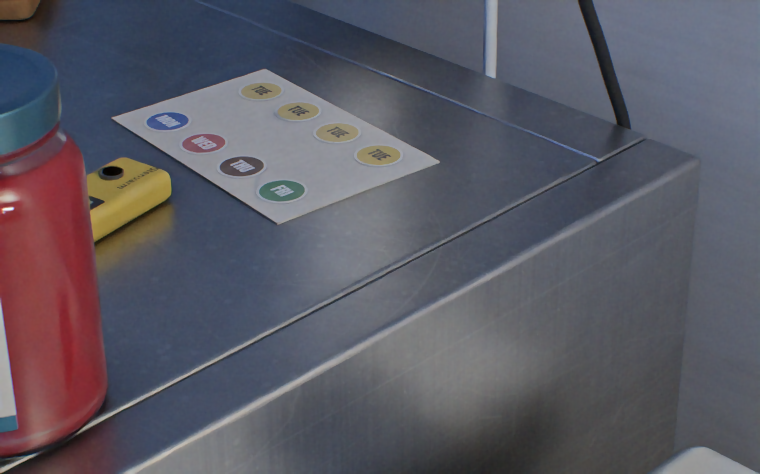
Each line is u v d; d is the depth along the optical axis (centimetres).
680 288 86.3
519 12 98.9
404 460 73.8
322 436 68.9
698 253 95.4
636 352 85.3
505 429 78.9
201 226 77.6
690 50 90.7
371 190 80.6
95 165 83.2
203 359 67.8
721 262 94.4
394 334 70.1
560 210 78.6
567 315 79.3
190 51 95.8
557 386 80.9
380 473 72.8
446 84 91.4
